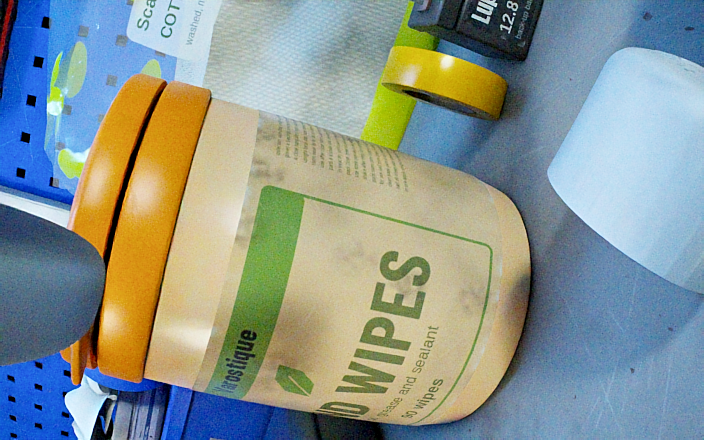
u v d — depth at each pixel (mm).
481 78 252
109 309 174
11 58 454
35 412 627
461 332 204
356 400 212
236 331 187
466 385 212
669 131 101
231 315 185
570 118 220
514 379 212
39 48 455
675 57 114
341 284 192
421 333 200
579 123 127
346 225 196
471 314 205
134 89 195
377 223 200
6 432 638
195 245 180
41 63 502
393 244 200
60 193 516
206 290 181
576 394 175
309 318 190
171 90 203
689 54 158
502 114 278
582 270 192
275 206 190
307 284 189
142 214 173
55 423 638
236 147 196
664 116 102
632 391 151
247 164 193
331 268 191
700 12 154
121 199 236
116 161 175
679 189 102
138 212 173
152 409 448
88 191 169
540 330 206
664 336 145
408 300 198
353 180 206
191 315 183
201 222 181
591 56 214
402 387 208
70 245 75
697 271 107
